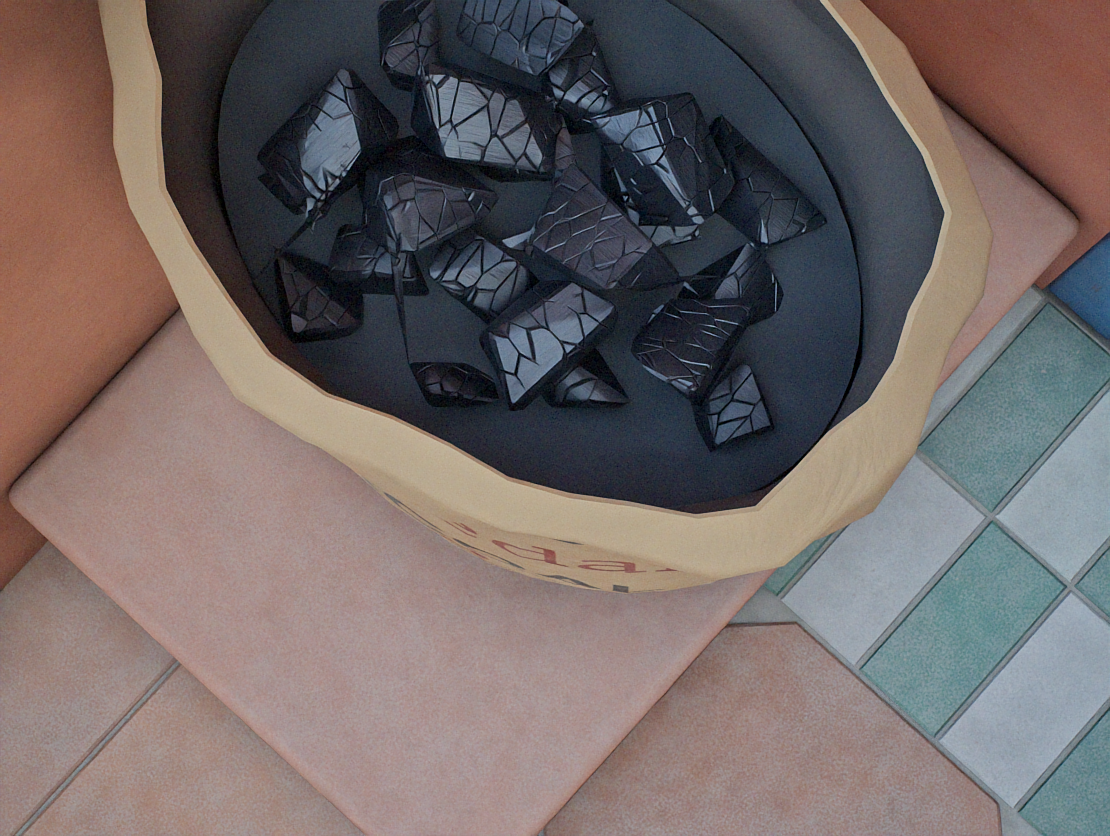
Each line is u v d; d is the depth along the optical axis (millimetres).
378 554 1015
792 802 1148
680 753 1151
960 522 1167
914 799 1147
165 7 693
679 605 1012
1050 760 1150
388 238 687
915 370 625
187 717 1155
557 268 695
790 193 724
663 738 1152
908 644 1158
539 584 1013
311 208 699
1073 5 857
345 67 741
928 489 1169
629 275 680
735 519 617
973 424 1173
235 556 1016
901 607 1161
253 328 683
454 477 624
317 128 695
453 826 999
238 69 741
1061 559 1164
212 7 708
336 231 734
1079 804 1147
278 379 624
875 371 681
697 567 628
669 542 624
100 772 1152
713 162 710
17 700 1157
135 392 1026
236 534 1017
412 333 730
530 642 1010
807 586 1163
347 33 743
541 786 1001
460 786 1002
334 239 734
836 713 1153
